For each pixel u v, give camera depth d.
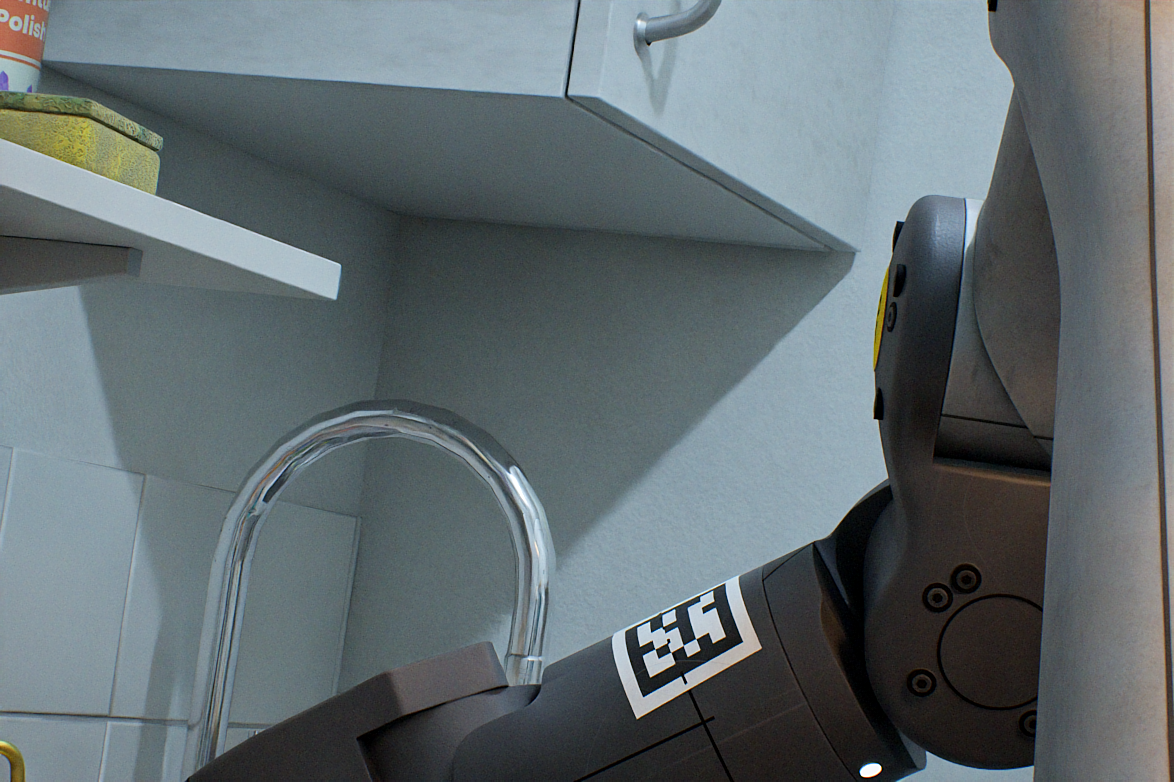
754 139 1.880
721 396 2.141
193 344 1.976
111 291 1.876
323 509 2.159
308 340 2.123
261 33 1.714
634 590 2.145
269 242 1.472
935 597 0.793
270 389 2.079
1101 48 0.554
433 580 2.196
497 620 2.176
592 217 2.100
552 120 1.726
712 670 0.817
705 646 0.821
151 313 1.923
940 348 0.779
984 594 0.791
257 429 2.067
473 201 2.101
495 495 1.830
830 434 2.111
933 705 0.801
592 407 2.171
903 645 0.798
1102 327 0.525
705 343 2.149
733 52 1.830
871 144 2.102
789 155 1.944
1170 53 0.549
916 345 0.780
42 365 1.812
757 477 2.125
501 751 0.831
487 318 2.206
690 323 2.154
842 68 2.026
